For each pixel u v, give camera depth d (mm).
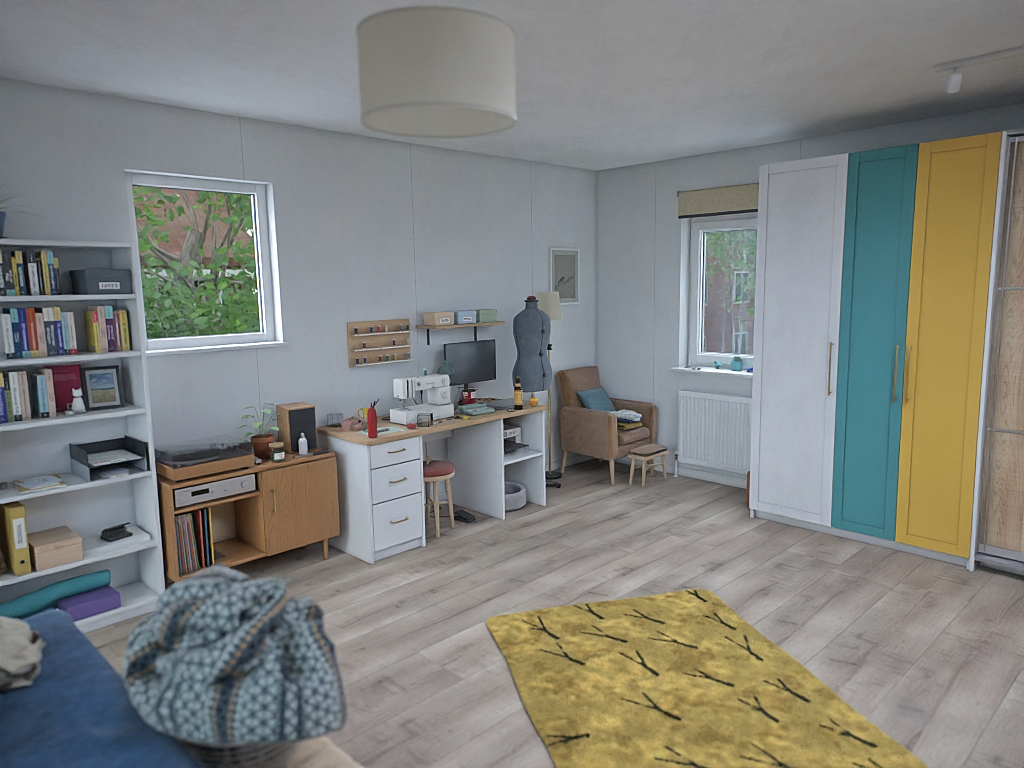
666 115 4311
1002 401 3982
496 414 4966
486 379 5504
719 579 4031
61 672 2059
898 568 4162
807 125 4705
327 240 4640
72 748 1731
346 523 4480
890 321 4269
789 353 4713
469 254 5487
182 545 3789
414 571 4205
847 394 4485
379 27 1982
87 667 2074
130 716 1834
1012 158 3840
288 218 4443
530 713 2803
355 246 4787
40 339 3397
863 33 2948
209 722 1692
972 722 2755
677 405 6104
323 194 4594
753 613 3625
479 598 3834
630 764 2507
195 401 4144
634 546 4538
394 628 3524
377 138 4838
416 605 3766
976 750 2597
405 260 5078
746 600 3769
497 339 5769
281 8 2560
